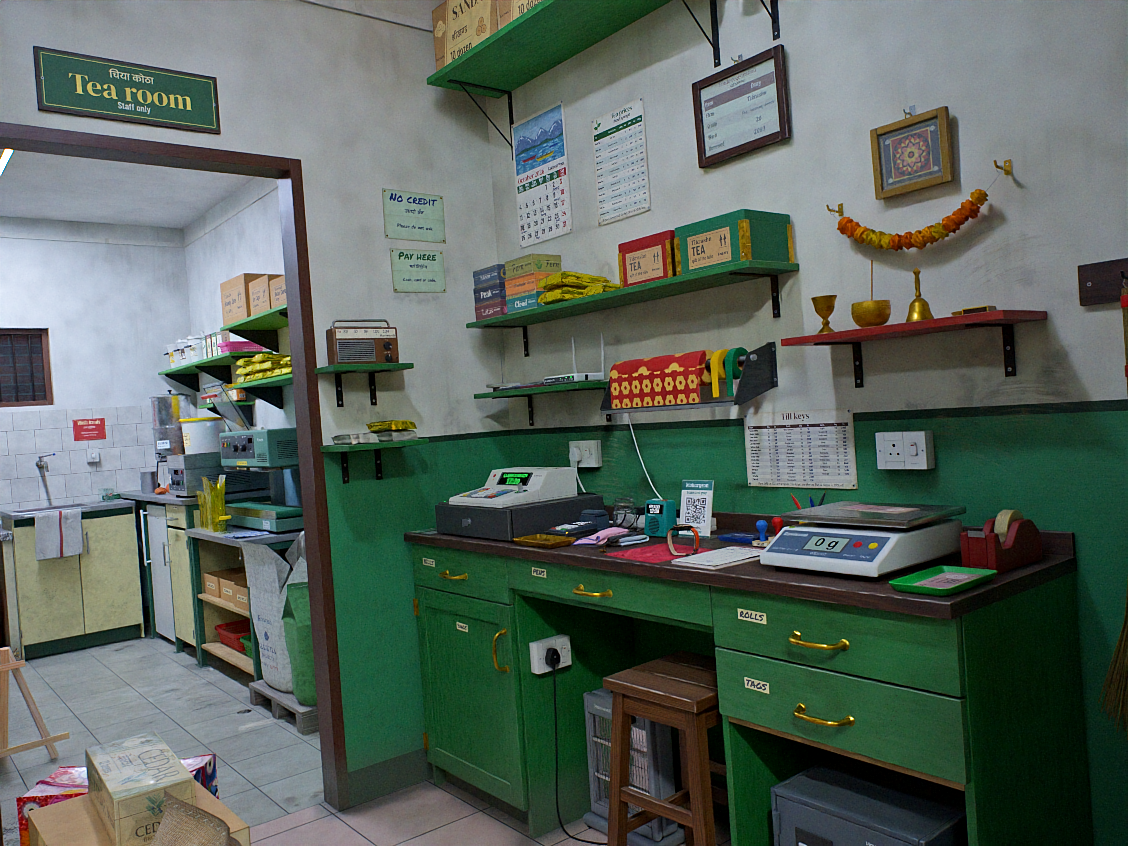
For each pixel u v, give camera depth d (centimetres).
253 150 276.5
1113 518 175.0
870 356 214.0
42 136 240.4
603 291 261.0
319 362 287.5
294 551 421.1
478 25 284.3
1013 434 189.0
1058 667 174.5
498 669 256.7
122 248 603.9
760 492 242.7
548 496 270.9
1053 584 174.4
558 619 266.1
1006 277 188.0
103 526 545.6
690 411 261.0
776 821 187.8
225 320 486.6
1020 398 187.4
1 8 236.1
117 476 596.4
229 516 441.4
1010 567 171.1
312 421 284.7
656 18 261.5
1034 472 186.1
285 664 384.0
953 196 195.7
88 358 588.7
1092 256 174.9
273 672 390.0
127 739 157.9
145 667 485.6
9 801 314.0
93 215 575.3
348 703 289.7
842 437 220.9
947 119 193.0
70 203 543.1
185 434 553.8
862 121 211.7
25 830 224.1
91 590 540.4
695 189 253.9
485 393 309.8
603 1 253.4
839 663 170.2
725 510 252.9
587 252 292.2
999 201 188.1
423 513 309.2
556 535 253.2
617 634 280.4
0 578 529.8
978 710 154.7
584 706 264.0
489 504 265.5
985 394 193.0
